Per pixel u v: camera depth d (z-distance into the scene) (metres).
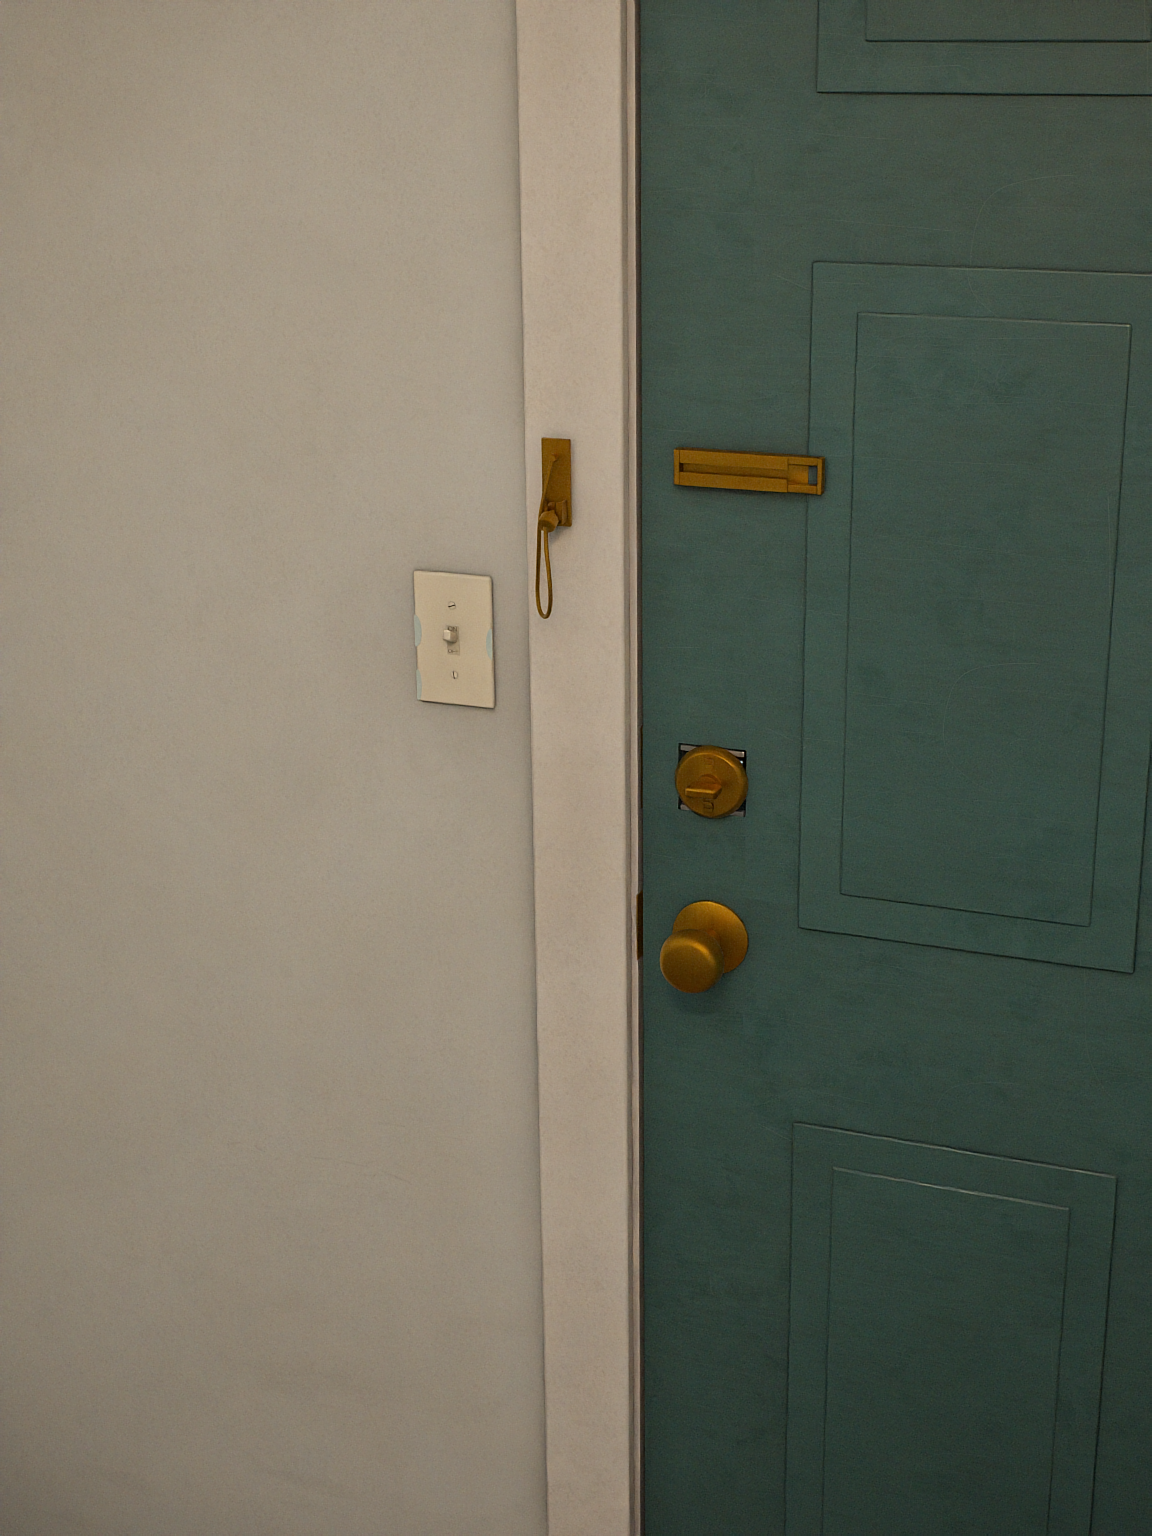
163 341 1.917
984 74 1.609
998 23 1.592
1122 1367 1.909
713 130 1.694
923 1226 1.927
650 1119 1.997
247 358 1.894
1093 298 1.632
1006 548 1.712
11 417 1.996
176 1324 2.275
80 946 2.161
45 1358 2.356
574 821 1.904
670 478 1.796
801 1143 1.946
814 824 1.844
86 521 2.003
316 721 1.985
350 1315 2.190
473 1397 2.168
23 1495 2.434
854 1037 1.898
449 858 1.982
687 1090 1.974
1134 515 1.671
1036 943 1.809
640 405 1.794
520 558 1.863
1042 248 1.636
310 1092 2.119
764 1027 1.926
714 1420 2.078
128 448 1.963
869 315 1.692
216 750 2.033
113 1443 2.360
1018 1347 1.932
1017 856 1.788
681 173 1.713
